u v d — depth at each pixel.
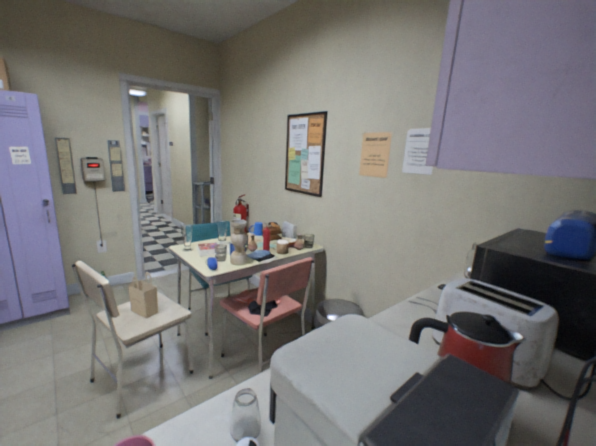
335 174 2.228
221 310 2.792
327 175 2.292
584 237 0.912
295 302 2.069
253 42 2.833
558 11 0.346
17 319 2.417
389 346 0.413
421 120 1.682
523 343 0.742
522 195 1.366
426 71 1.630
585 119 0.339
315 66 2.256
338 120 2.145
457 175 1.569
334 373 0.358
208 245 2.287
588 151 0.340
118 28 2.763
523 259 0.960
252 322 1.814
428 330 1.004
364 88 1.946
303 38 2.319
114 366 2.044
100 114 2.814
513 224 1.405
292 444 0.357
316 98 2.287
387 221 1.929
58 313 2.582
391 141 1.840
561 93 0.352
